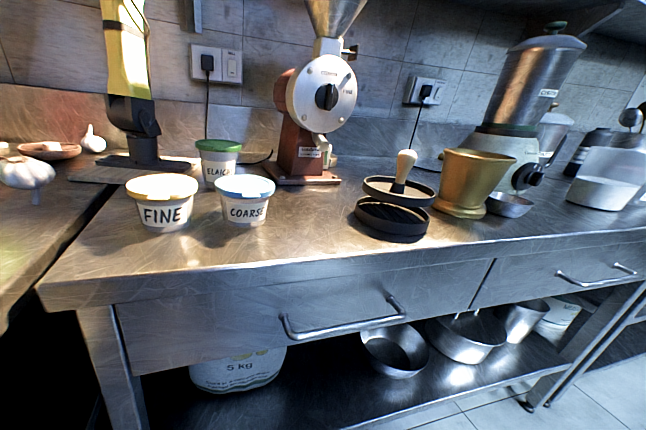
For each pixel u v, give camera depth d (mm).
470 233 462
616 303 798
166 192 339
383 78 970
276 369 697
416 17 910
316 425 645
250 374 664
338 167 835
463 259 440
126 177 525
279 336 416
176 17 726
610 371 1239
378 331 909
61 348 562
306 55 861
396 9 880
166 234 365
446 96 1080
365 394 725
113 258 304
